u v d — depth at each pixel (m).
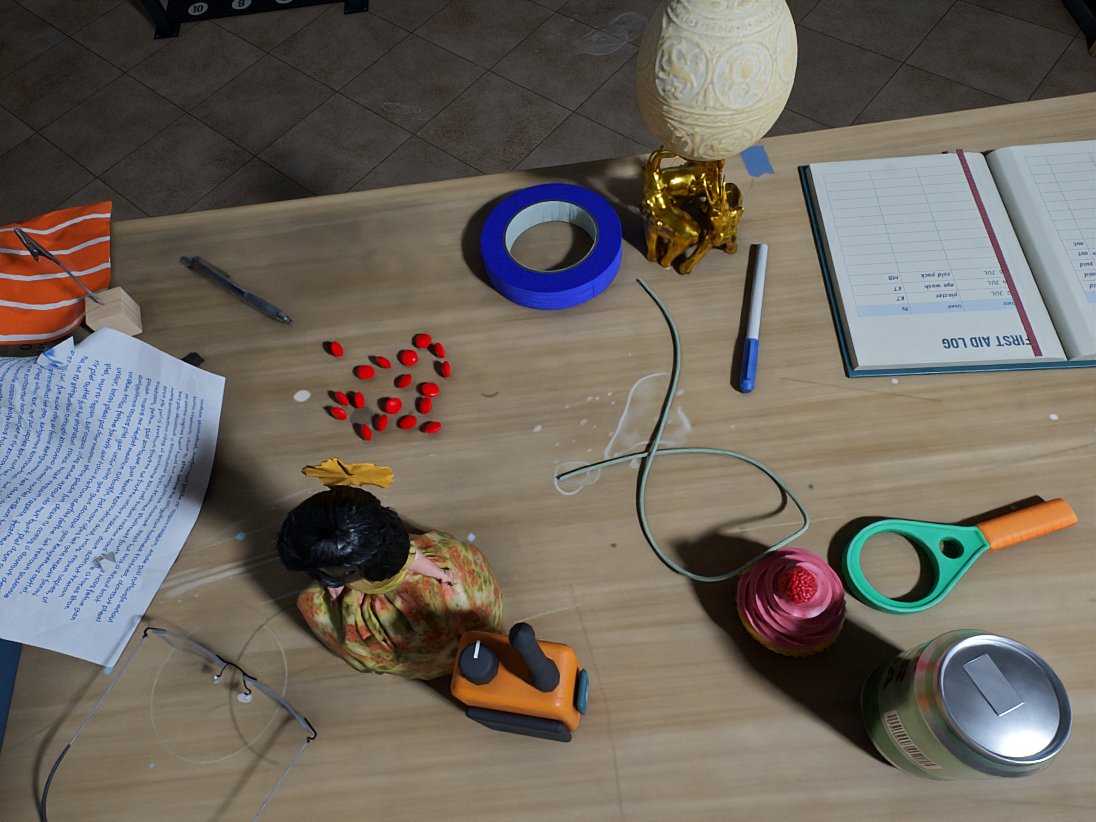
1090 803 0.403
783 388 0.542
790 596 0.402
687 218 0.566
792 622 0.415
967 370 0.532
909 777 0.416
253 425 0.568
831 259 0.584
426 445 0.546
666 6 0.440
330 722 0.458
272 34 2.344
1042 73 1.948
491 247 0.601
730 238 0.574
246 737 0.458
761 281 0.580
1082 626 0.446
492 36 2.240
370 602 0.388
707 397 0.544
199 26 2.399
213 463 0.555
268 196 1.993
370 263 0.637
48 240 0.682
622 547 0.495
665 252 0.602
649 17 2.215
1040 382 0.526
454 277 0.621
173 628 0.496
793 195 0.631
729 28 0.418
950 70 1.986
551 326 0.588
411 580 0.385
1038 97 1.908
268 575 0.508
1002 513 0.483
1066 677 0.434
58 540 0.475
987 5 2.097
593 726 0.443
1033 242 0.572
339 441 0.554
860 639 0.453
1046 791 0.408
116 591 0.502
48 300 0.643
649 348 0.569
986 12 2.084
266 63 2.275
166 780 0.451
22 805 0.452
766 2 0.422
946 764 0.348
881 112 1.936
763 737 0.432
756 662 0.452
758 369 0.552
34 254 0.539
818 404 0.533
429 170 1.986
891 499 0.494
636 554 0.492
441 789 0.434
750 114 0.448
